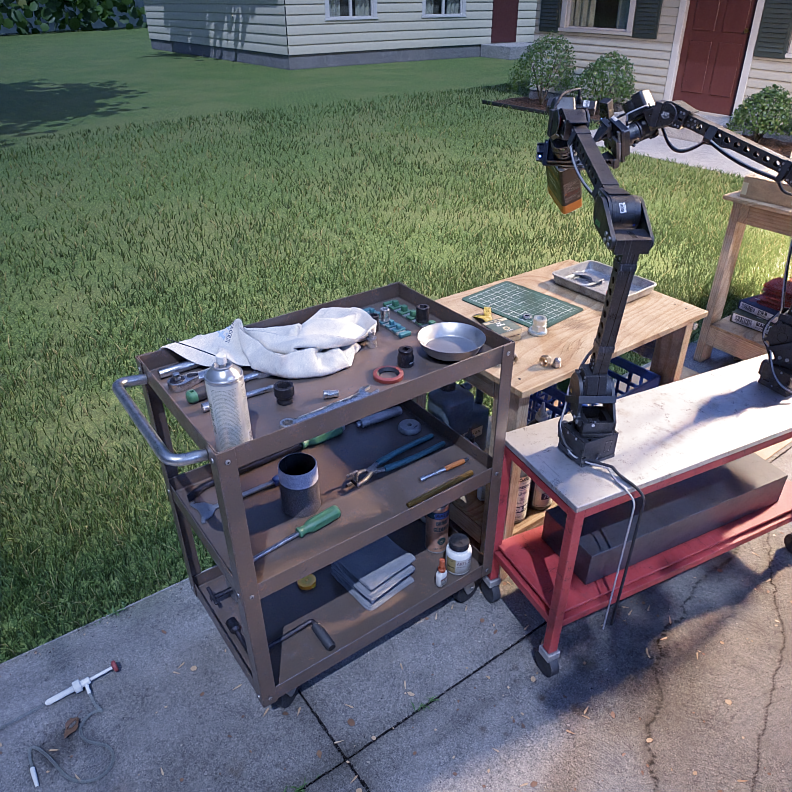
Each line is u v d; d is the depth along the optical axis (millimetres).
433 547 1842
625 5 8887
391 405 1282
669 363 2042
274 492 1570
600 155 1419
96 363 3079
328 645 1564
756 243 4391
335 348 1415
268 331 1471
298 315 1568
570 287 2064
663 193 5524
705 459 1505
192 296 3741
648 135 1776
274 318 1532
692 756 1484
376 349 1482
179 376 1327
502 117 8907
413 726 1556
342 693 1631
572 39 9477
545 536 1763
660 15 8320
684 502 1754
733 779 1436
